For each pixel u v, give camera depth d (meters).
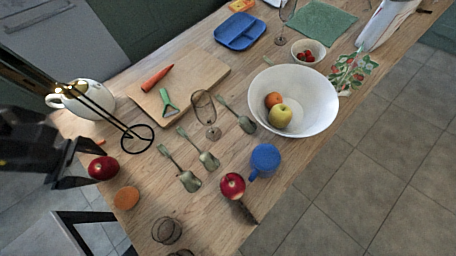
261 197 0.550
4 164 0.393
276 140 0.627
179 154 0.621
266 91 0.670
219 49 0.828
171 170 0.598
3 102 1.507
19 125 0.354
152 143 0.643
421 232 1.275
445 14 1.726
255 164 0.496
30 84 1.647
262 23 0.863
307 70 0.634
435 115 1.633
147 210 0.550
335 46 0.802
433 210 1.327
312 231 1.293
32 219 1.420
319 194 1.394
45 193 1.495
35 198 1.483
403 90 1.756
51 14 1.318
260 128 0.649
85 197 1.465
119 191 0.529
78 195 1.475
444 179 1.411
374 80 0.715
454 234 1.269
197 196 0.560
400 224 1.296
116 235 1.340
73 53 1.576
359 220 1.312
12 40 1.323
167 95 0.690
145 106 0.685
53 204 1.456
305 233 1.290
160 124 0.649
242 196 0.554
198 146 0.630
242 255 1.251
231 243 0.504
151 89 0.719
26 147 0.335
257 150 0.509
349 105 0.673
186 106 0.677
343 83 0.686
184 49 0.807
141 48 2.023
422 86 1.765
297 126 0.630
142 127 0.672
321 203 1.367
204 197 0.558
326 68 0.752
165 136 0.652
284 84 0.679
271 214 1.349
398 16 0.645
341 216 1.326
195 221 0.531
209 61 0.770
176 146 0.634
